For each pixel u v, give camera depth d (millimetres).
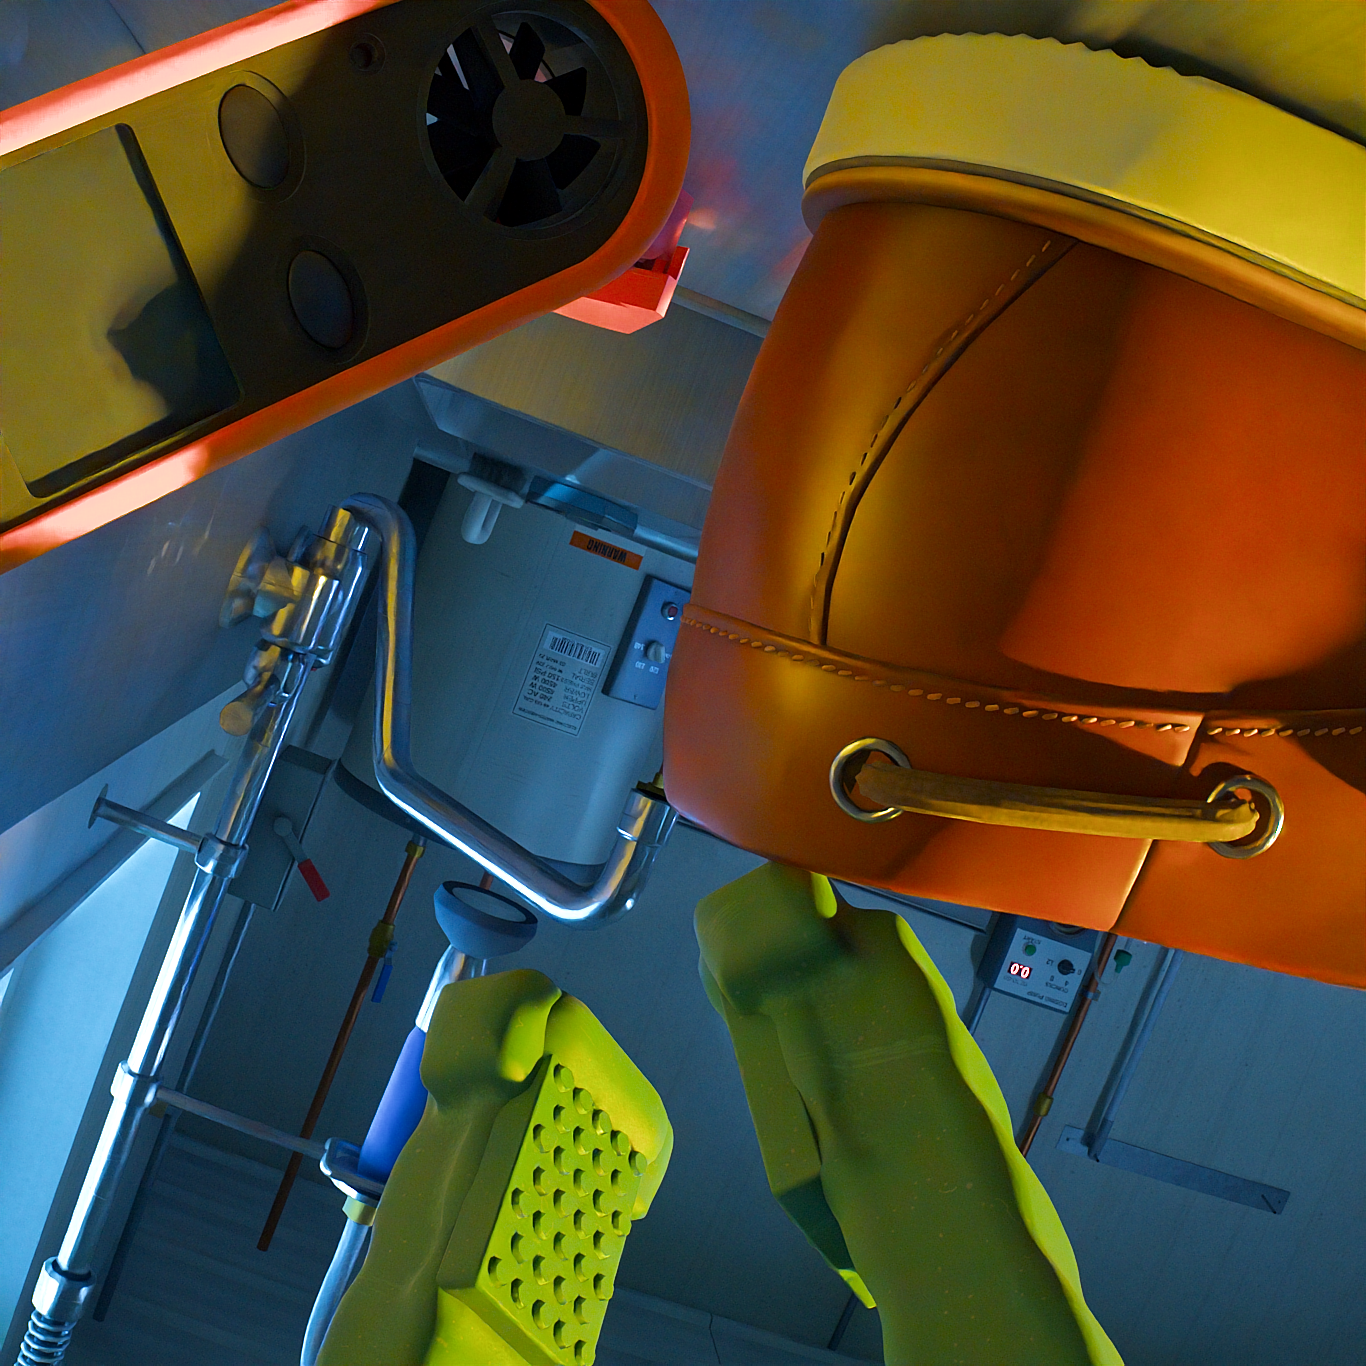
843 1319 3209
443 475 3217
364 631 3207
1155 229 153
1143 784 151
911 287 164
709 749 170
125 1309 2436
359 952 3202
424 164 184
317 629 808
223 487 662
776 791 162
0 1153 1392
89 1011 1398
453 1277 150
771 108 224
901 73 170
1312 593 152
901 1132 137
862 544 160
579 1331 158
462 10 183
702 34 204
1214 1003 3292
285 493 869
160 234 173
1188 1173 3283
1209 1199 3290
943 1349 116
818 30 188
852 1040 150
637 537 1914
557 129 191
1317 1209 3303
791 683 162
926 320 161
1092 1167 3276
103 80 165
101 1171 899
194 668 776
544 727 2628
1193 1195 3288
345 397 182
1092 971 3278
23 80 277
